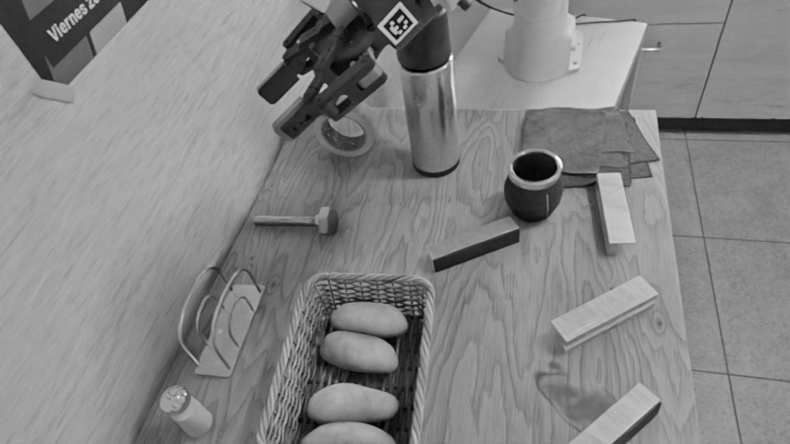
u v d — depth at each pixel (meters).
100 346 0.690
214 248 0.920
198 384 0.772
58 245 0.620
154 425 0.741
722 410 1.374
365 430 0.648
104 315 0.694
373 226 0.918
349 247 0.895
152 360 0.788
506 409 0.688
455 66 1.346
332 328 0.791
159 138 0.773
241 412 0.735
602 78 1.234
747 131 1.979
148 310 0.773
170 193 0.802
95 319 0.679
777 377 1.408
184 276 0.847
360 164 1.024
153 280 0.779
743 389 1.400
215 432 0.722
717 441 1.329
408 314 0.787
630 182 0.892
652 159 0.922
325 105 0.454
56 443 0.634
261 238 0.936
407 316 0.786
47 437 0.622
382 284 0.763
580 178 0.909
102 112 0.670
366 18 0.462
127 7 0.698
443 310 0.793
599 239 0.837
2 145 0.548
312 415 0.678
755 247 1.664
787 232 1.682
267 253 0.912
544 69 1.239
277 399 0.676
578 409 0.675
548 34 1.187
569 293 0.783
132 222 0.731
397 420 0.694
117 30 0.684
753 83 1.778
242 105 0.978
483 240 0.828
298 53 0.512
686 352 0.704
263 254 0.912
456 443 0.670
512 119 1.046
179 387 0.678
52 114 0.602
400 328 0.733
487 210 0.906
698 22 1.670
